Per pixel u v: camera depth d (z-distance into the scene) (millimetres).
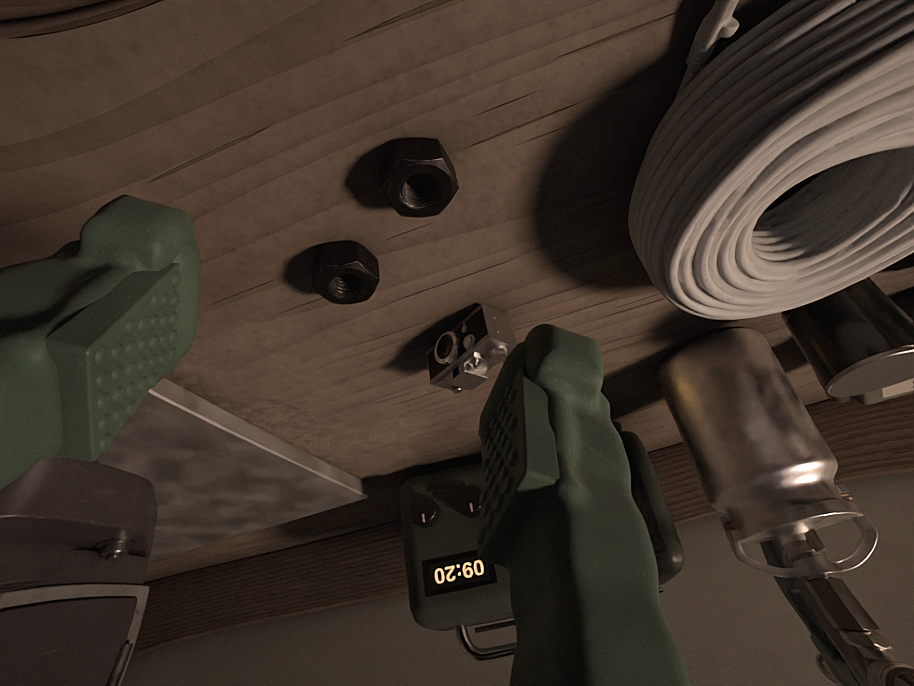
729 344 400
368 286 278
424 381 407
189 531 550
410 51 200
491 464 97
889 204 245
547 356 94
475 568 465
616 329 390
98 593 402
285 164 232
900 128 200
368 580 653
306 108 212
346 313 324
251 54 191
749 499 358
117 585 415
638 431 568
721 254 246
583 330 384
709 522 583
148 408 342
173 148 216
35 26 181
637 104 236
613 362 432
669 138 222
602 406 101
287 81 202
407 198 240
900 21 178
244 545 678
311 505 539
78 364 66
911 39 173
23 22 181
